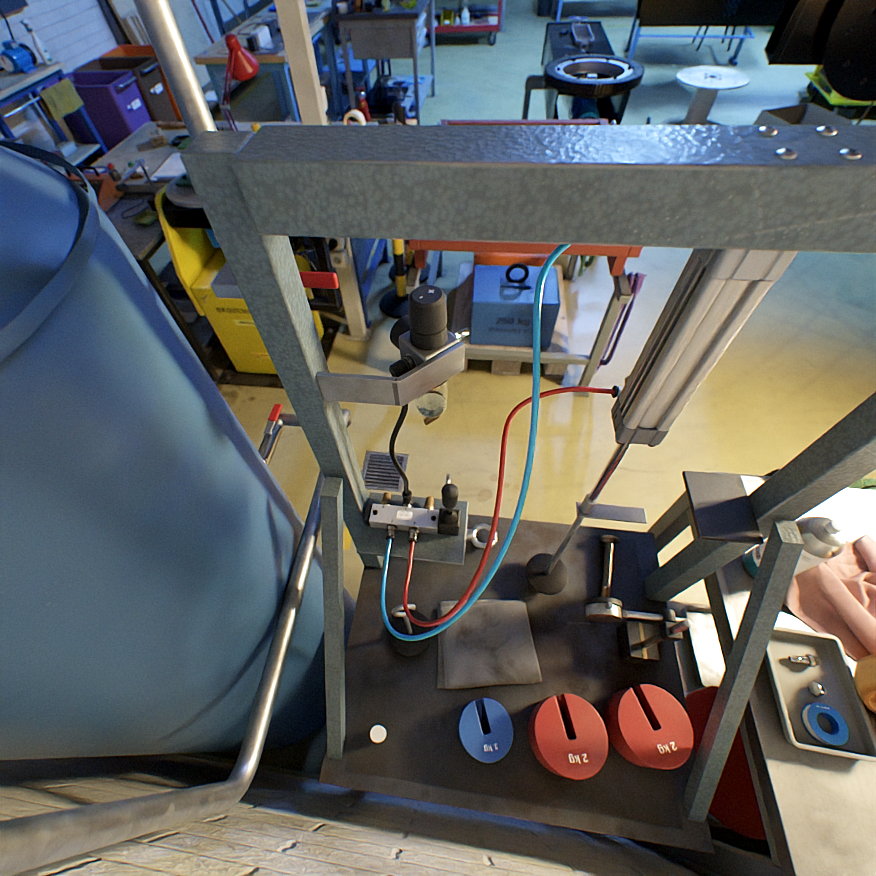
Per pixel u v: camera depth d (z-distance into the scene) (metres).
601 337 1.872
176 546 0.414
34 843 0.251
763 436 1.979
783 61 1.941
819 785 0.602
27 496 0.276
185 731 0.624
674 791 0.696
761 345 2.319
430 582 0.909
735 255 0.283
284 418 0.930
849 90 1.919
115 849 0.439
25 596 0.301
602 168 0.246
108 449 0.322
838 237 0.259
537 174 0.253
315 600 0.826
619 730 0.683
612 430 2.036
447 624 0.479
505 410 2.136
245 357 2.248
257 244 0.327
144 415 0.355
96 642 0.375
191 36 4.883
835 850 0.564
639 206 0.260
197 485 0.431
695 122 3.858
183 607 0.451
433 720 0.766
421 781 0.717
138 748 0.599
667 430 0.437
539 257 2.184
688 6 3.771
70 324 0.286
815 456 0.476
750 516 0.565
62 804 0.568
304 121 1.628
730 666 0.603
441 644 0.836
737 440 1.972
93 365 0.303
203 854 0.466
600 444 1.993
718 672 1.270
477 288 2.053
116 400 0.324
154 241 1.789
